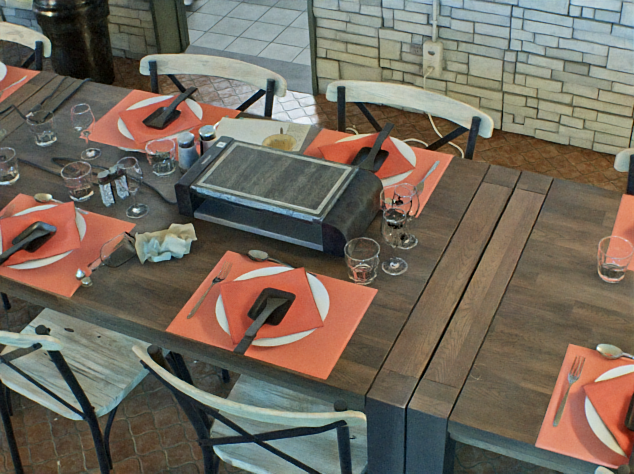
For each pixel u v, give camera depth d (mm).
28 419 2865
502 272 2168
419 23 3885
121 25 4621
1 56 4868
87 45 4275
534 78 3792
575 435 1779
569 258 2194
